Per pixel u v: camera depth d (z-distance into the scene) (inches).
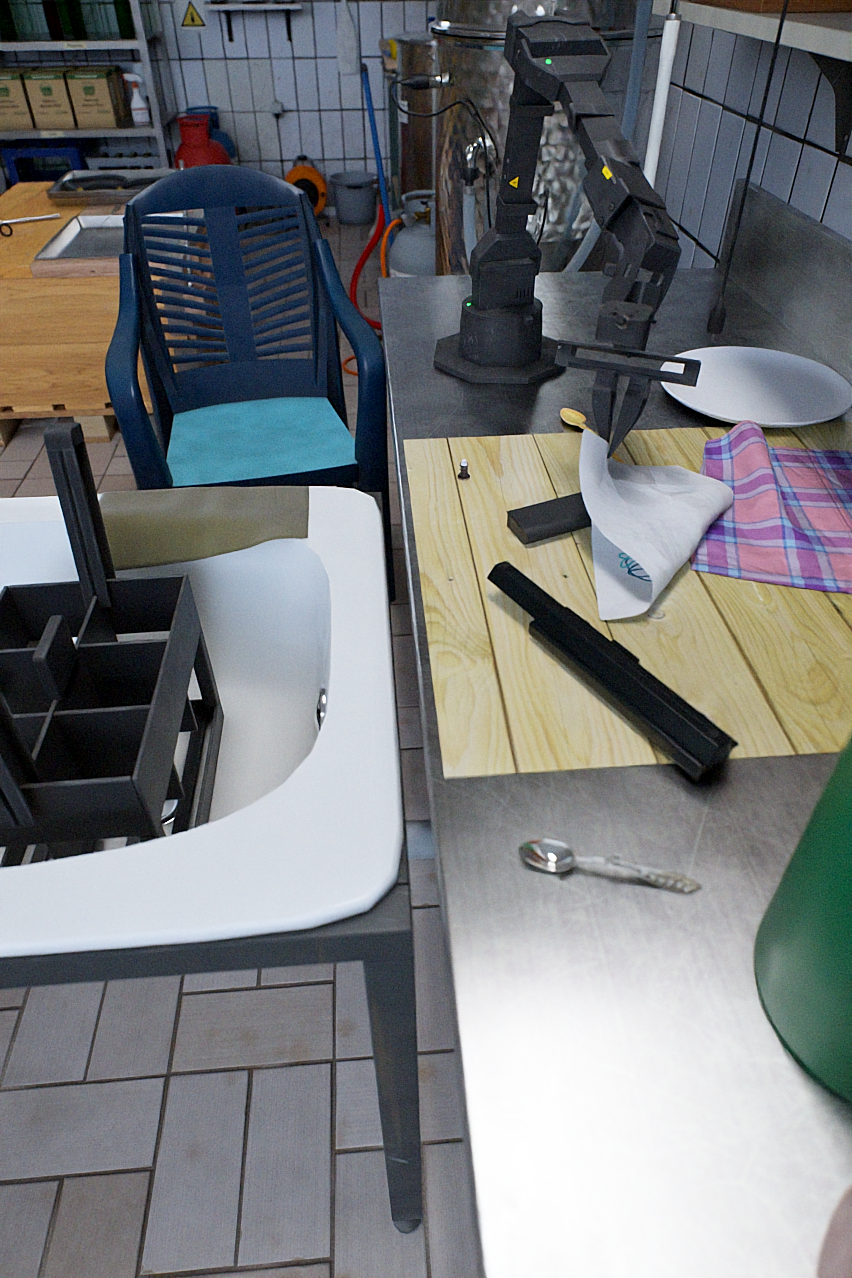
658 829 24.06
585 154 35.45
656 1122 18.12
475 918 21.90
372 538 37.82
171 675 32.43
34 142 178.46
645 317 30.43
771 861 23.22
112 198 116.43
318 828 25.51
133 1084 48.47
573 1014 19.94
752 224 58.81
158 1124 46.89
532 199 44.65
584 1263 16.19
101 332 100.90
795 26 34.81
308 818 25.80
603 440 35.11
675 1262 16.20
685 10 45.99
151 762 29.00
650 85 63.00
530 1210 16.87
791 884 18.48
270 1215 43.47
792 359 48.88
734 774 25.63
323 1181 44.65
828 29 32.46
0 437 108.62
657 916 21.93
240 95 184.01
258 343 81.82
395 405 45.98
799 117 53.04
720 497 36.11
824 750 26.29
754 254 58.76
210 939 23.22
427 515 37.09
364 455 72.14
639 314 30.68
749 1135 17.91
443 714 27.58
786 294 54.64
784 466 40.20
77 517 34.24
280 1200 43.98
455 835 23.93
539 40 36.16
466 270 71.02
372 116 121.90
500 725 27.18
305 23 176.63
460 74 62.63
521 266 47.37
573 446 42.06
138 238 74.70
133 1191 44.33
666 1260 16.23
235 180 76.24
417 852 41.27
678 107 72.56
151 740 29.18
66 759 31.27
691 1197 17.04
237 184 76.41
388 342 53.16
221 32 176.52
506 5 57.87
